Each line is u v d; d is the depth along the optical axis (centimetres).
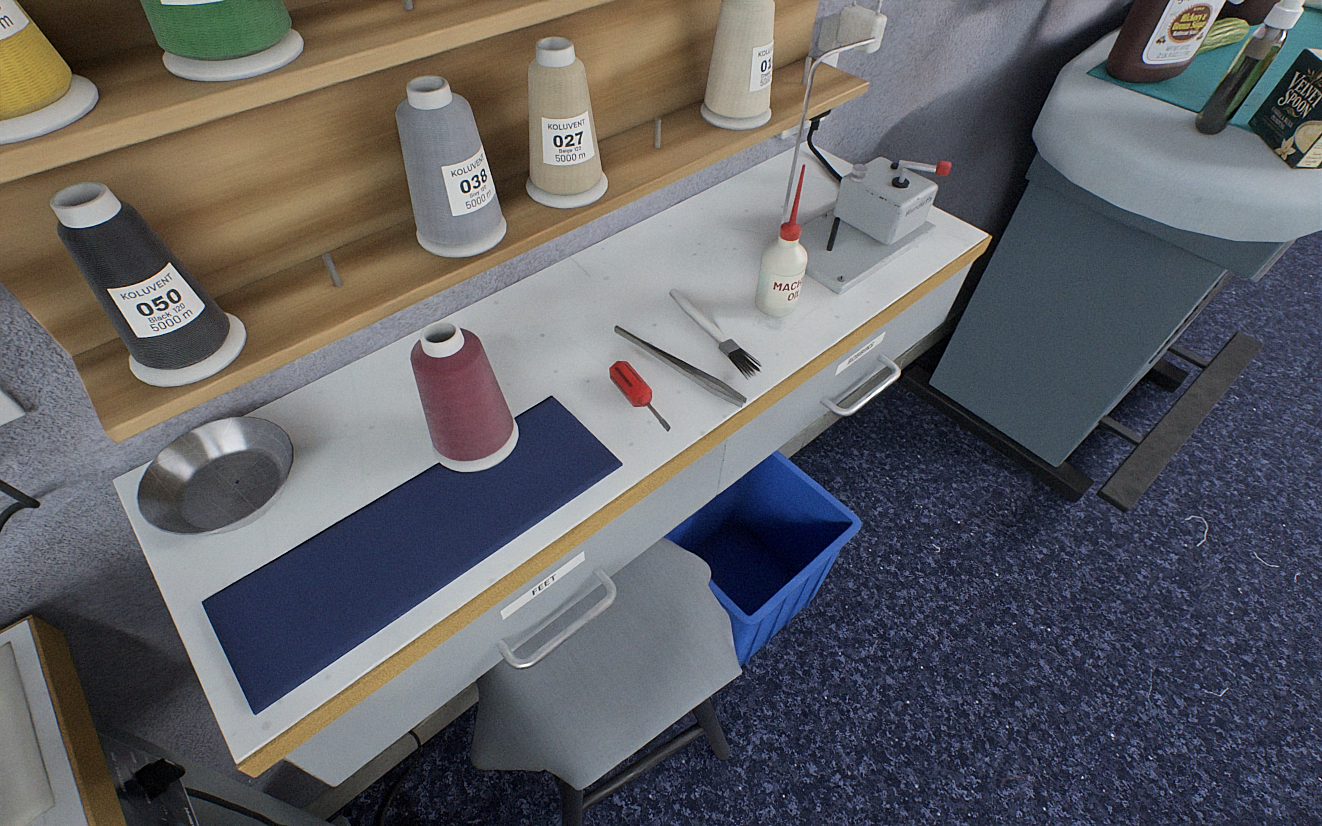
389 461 53.9
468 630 48.7
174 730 75.3
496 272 66.1
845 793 116.3
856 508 153.3
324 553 48.3
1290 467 162.4
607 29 56.3
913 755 120.3
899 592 140.3
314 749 44.4
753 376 60.3
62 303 42.1
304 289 48.8
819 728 123.0
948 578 142.5
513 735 80.1
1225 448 165.9
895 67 91.5
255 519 49.7
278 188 46.5
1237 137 81.5
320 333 45.9
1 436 45.5
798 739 121.7
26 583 53.1
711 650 86.0
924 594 140.1
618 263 70.6
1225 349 164.1
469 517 50.3
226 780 76.0
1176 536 149.8
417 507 50.9
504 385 59.3
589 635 87.1
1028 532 149.9
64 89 31.6
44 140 30.5
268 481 52.0
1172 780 118.3
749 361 60.3
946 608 138.2
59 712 48.1
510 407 57.7
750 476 135.3
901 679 128.8
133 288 38.2
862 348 68.8
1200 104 86.6
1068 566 144.7
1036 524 151.3
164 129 33.1
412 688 48.4
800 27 72.0
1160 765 119.8
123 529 55.9
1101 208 105.5
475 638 50.2
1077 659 131.8
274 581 46.9
